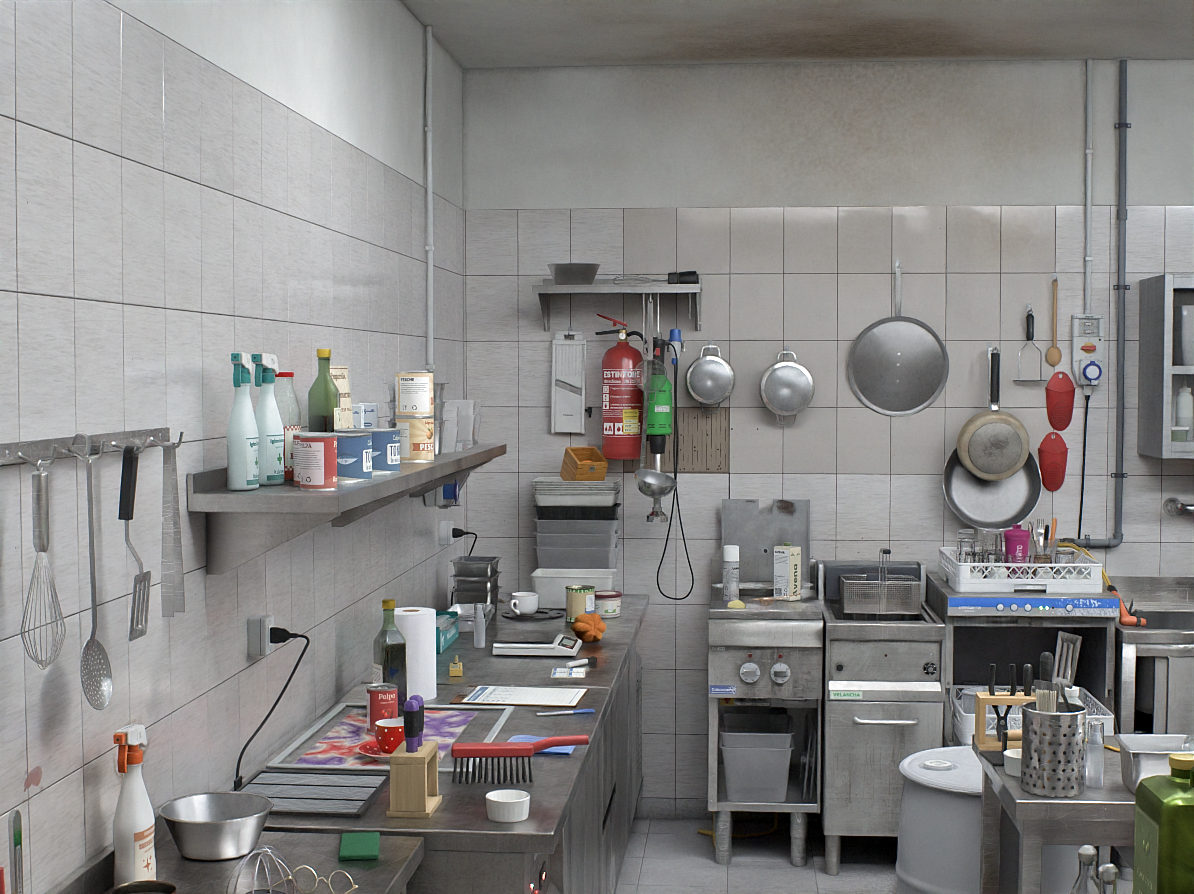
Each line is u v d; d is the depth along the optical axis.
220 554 3.138
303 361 3.847
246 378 3.116
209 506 3.024
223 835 2.713
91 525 2.417
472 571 5.430
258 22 3.460
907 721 5.268
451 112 5.813
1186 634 5.211
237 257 3.331
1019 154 5.864
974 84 5.866
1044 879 3.759
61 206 2.452
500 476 6.106
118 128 2.678
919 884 3.870
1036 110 5.850
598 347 6.046
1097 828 3.175
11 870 2.122
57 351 2.443
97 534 2.601
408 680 4.083
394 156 4.852
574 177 6.022
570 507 5.886
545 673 4.472
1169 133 5.810
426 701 4.089
